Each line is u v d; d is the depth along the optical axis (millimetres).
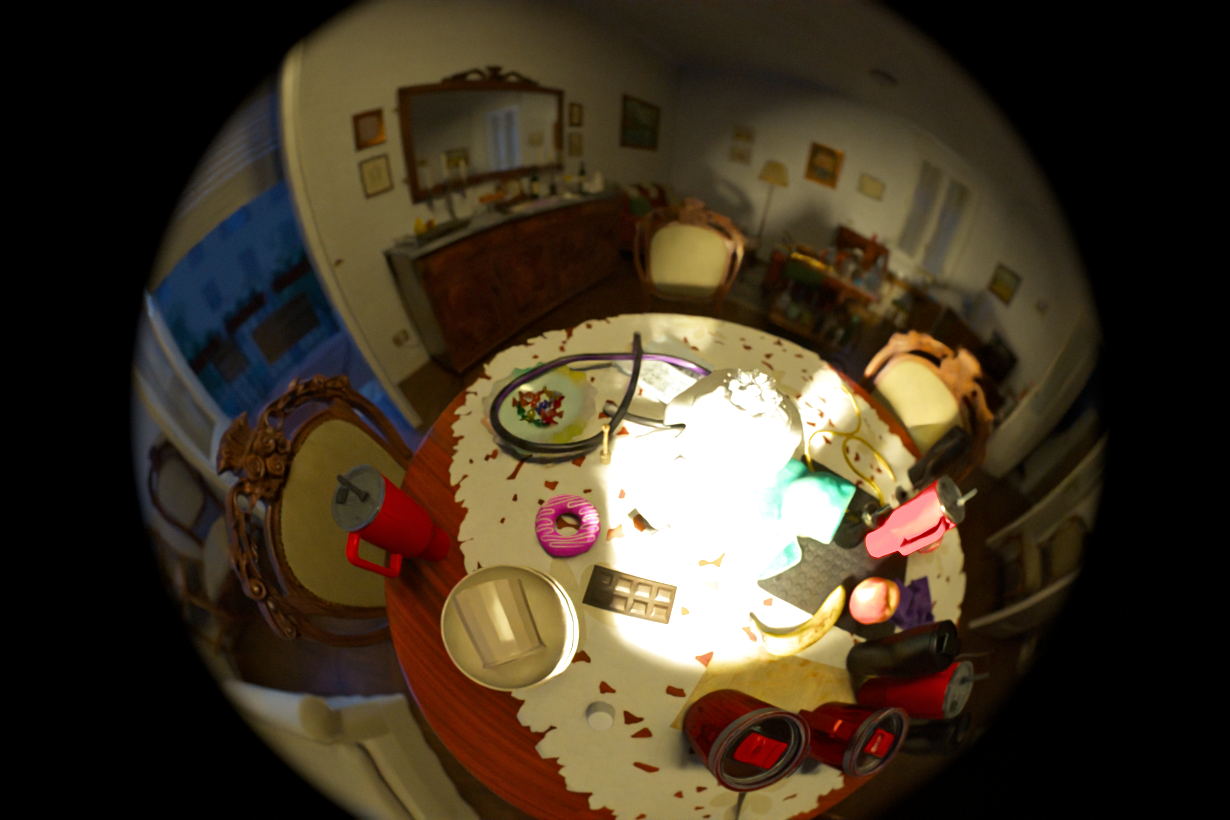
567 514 440
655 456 512
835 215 2668
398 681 576
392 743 272
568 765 171
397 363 1631
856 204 2364
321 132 384
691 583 371
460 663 198
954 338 2023
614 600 347
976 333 1738
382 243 1143
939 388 513
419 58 456
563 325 2164
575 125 1739
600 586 363
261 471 193
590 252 2257
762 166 2773
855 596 295
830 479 369
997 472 1148
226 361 867
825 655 265
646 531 427
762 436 338
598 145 2128
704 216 1106
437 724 180
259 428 217
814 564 373
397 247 1142
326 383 387
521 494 457
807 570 367
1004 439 985
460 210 1484
